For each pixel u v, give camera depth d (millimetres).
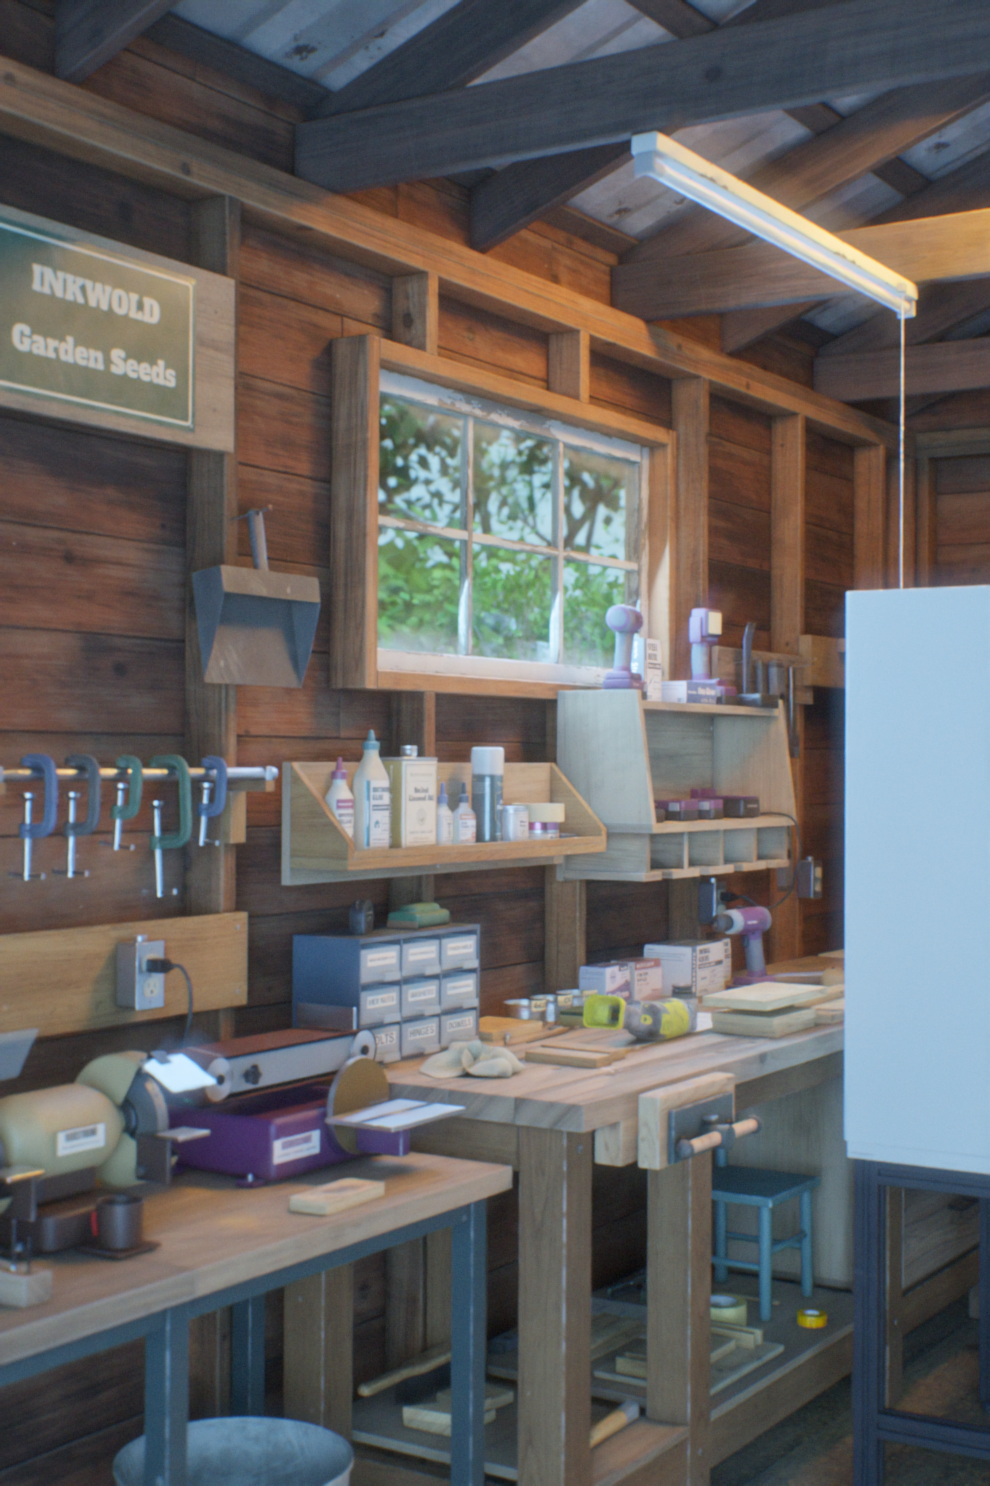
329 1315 3371
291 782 3422
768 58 3077
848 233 4299
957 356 5416
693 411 4861
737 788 4816
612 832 4174
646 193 4443
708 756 4831
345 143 3538
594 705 4191
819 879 5346
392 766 3576
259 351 3525
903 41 2954
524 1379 3130
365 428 3657
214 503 3318
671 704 4271
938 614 3539
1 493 2998
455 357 4067
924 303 5512
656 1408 3498
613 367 4644
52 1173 2529
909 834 3563
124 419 3071
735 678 4964
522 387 4122
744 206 3528
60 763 3103
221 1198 2813
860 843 3613
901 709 3574
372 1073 3074
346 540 3678
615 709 4162
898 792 3575
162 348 3144
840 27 3011
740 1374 3734
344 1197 2749
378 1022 3410
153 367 3126
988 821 3486
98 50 3048
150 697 3279
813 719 5656
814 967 5099
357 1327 3774
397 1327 3831
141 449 3262
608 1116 3112
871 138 4314
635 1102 3189
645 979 4361
